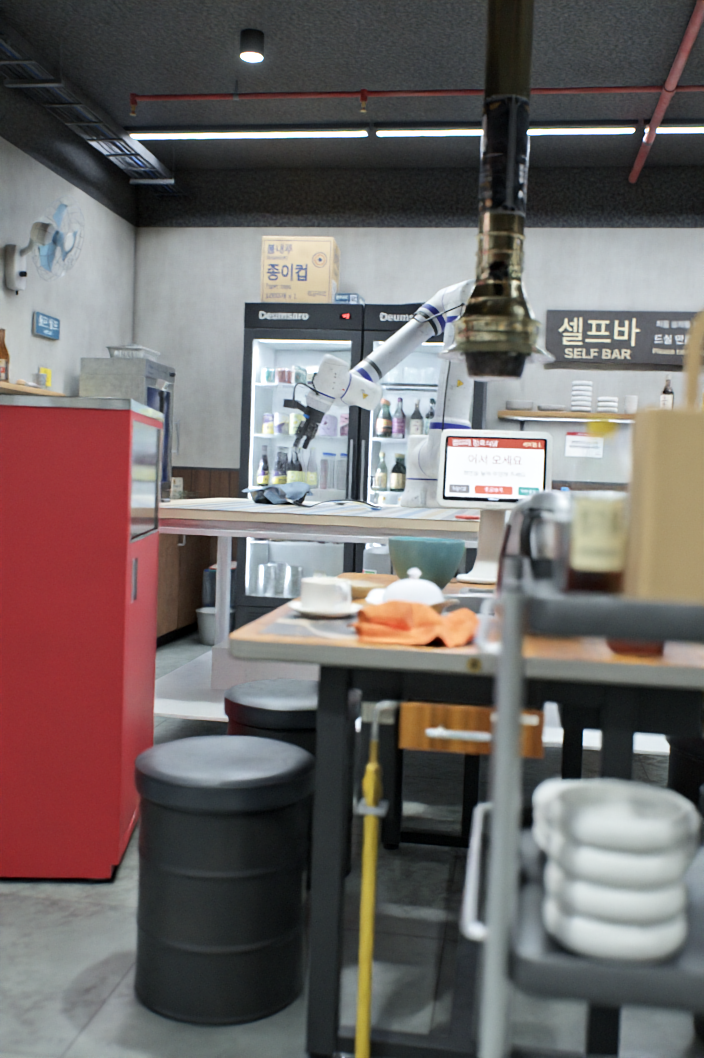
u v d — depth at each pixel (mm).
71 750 2451
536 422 6107
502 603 963
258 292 6322
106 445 2420
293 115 5326
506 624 959
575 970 944
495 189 2127
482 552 2732
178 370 6418
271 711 2450
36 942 2162
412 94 4743
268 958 1894
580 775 2683
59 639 2436
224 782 1840
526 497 1881
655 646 1662
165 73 4822
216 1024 1862
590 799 1103
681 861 995
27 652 2433
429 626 1705
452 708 1640
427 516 3183
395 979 2060
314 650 1659
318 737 1726
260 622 1858
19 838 2455
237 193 6315
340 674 1715
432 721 1645
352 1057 1779
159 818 1883
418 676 1668
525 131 2133
